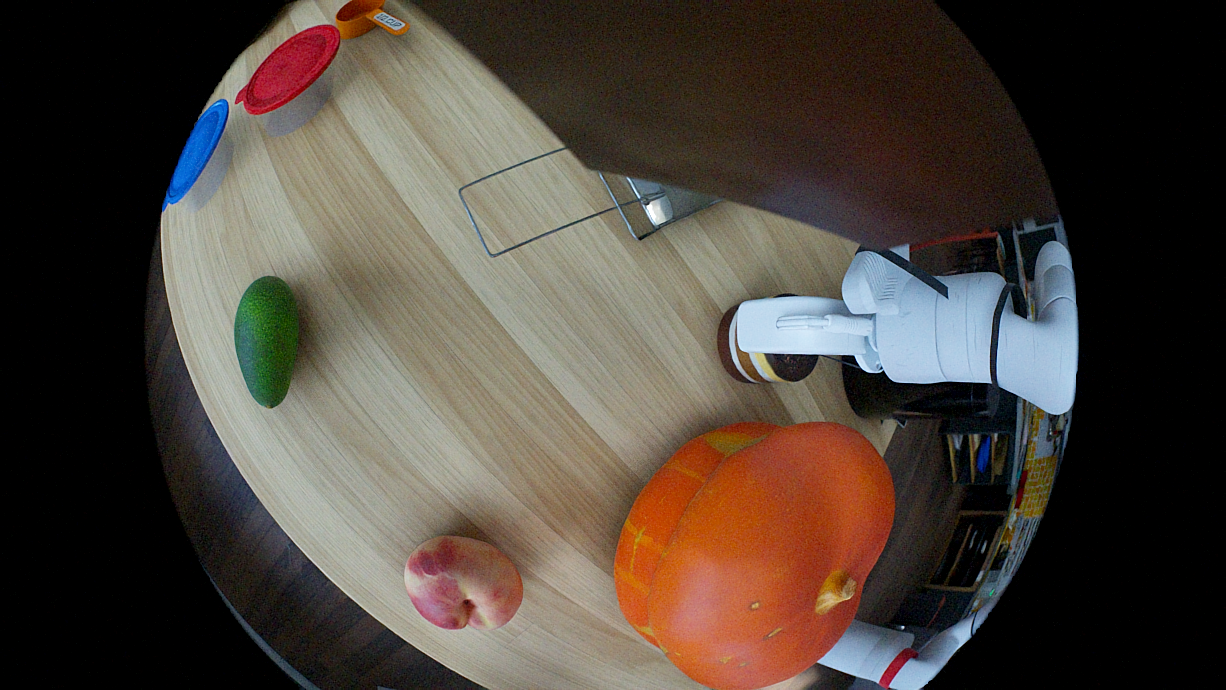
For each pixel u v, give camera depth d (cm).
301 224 27.8
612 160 8.3
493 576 25.8
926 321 19.9
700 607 20.9
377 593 27.3
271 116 25.1
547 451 35.6
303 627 75.4
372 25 29.1
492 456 33.6
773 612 20.0
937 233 5.2
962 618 154.3
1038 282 11.5
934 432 234.3
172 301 19.0
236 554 68.4
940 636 24.7
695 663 21.9
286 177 26.8
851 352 25.3
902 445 207.0
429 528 30.6
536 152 37.4
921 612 193.4
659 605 22.8
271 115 25.1
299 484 25.9
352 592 26.2
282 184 26.7
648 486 32.9
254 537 75.8
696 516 24.3
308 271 28.1
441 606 23.1
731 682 21.5
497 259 35.3
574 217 38.4
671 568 23.3
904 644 29.4
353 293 29.9
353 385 29.3
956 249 298.0
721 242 45.1
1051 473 170.2
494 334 34.7
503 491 33.6
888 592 208.6
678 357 41.5
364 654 84.8
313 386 27.7
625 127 6.0
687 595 21.7
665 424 40.3
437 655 28.3
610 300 39.1
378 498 29.1
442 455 31.9
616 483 37.8
